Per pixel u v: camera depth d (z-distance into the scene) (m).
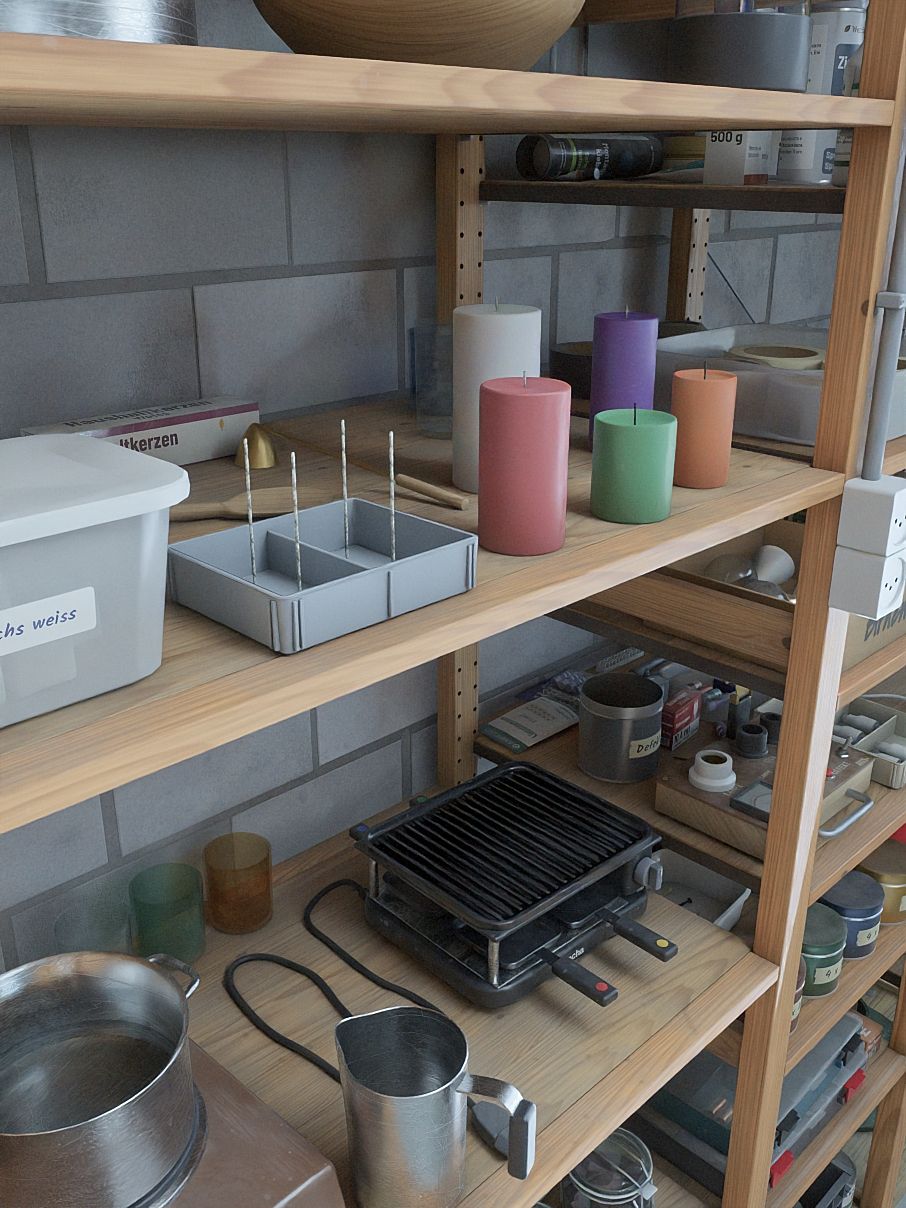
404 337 1.250
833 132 1.036
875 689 1.649
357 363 1.210
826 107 0.774
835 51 1.011
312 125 0.864
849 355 0.917
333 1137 0.932
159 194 0.999
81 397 0.998
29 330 0.949
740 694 1.329
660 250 1.536
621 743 1.318
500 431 0.720
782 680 1.087
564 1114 0.955
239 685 0.563
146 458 0.574
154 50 0.429
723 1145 1.347
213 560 0.681
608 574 0.736
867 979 1.348
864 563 0.951
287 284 1.120
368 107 0.547
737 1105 1.225
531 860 1.126
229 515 0.815
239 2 1.005
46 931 1.119
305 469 0.953
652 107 0.644
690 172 1.116
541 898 1.071
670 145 1.225
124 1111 0.756
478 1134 0.936
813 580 0.994
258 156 1.060
